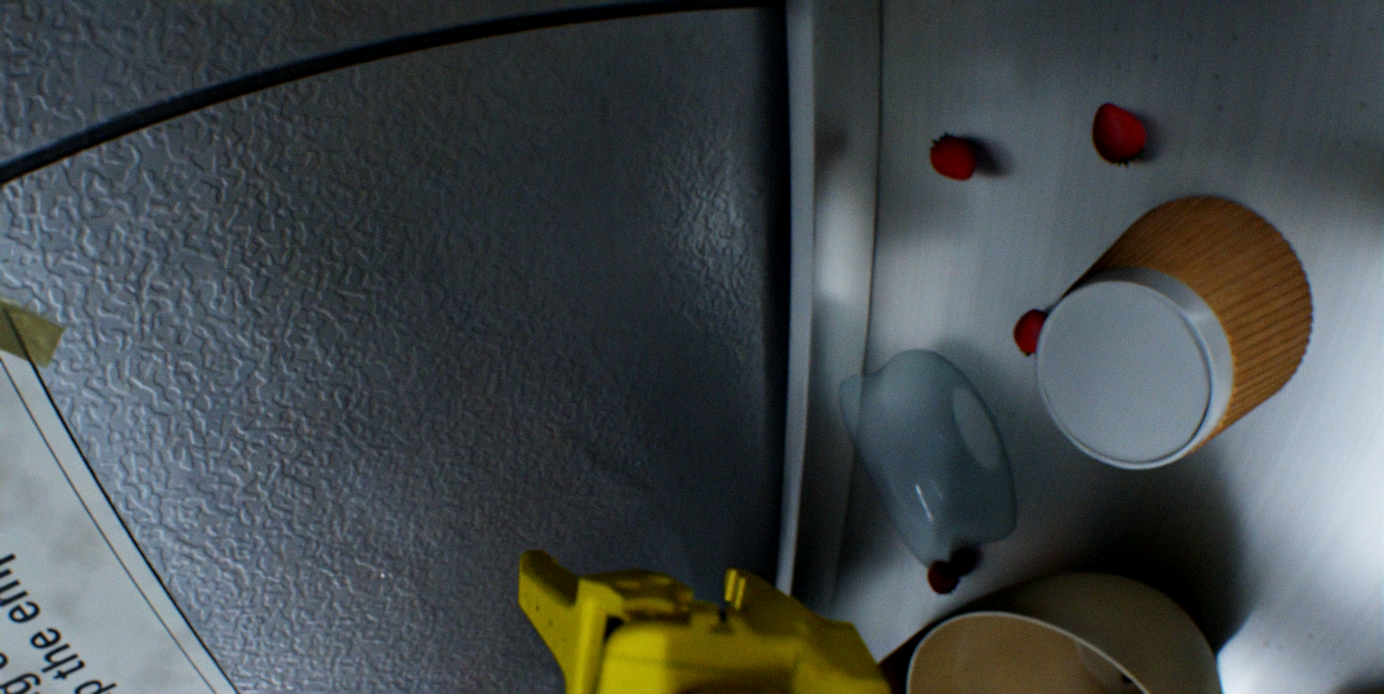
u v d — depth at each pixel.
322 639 0.377
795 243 0.389
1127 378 0.203
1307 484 0.220
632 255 0.357
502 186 0.302
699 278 0.388
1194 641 0.251
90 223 0.220
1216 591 0.279
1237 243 0.189
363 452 0.335
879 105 0.350
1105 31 0.222
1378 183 0.150
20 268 0.213
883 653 0.571
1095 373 0.214
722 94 0.333
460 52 0.260
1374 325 0.172
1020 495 0.383
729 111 0.340
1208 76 0.193
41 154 0.198
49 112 0.192
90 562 0.282
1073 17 0.231
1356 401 0.188
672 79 0.315
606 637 0.155
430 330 0.321
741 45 0.322
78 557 0.277
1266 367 0.184
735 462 0.487
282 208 0.258
